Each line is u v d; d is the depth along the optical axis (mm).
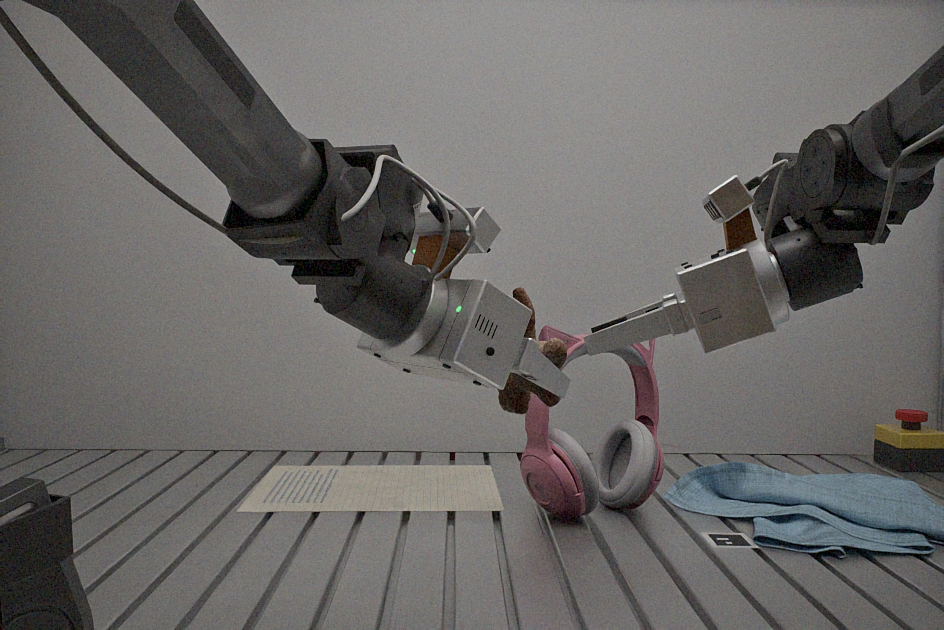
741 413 1175
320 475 1025
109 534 786
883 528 817
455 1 1135
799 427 1178
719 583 678
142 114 1135
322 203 443
